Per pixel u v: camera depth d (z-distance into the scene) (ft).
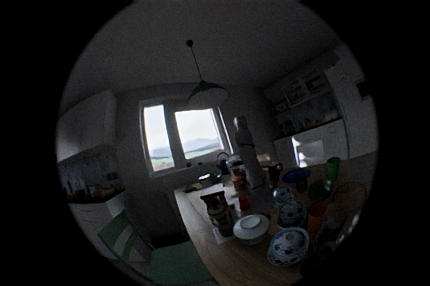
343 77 1.496
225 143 6.289
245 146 1.304
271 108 9.463
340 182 0.589
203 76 5.572
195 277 0.514
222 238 0.861
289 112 7.790
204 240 0.868
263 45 3.495
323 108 4.730
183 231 3.587
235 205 1.629
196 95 2.716
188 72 4.804
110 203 1.470
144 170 3.694
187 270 0.678
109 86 2.609
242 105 7.325
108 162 2.772
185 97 5.729
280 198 1.052
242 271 0.310
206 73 5.363
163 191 3.871
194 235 0.989
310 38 1.830
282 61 4.821
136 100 4.014
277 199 1.089
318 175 1.186
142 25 1.060
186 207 1.978
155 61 3.124
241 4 1.087
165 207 3.689
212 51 3.727
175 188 3.936
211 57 4.137
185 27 1.996
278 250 0.320
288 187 1.132
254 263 0.370
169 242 2.659
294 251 0.232
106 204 1.257
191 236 0.969
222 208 1.261
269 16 1.470
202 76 5.545
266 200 0.937
